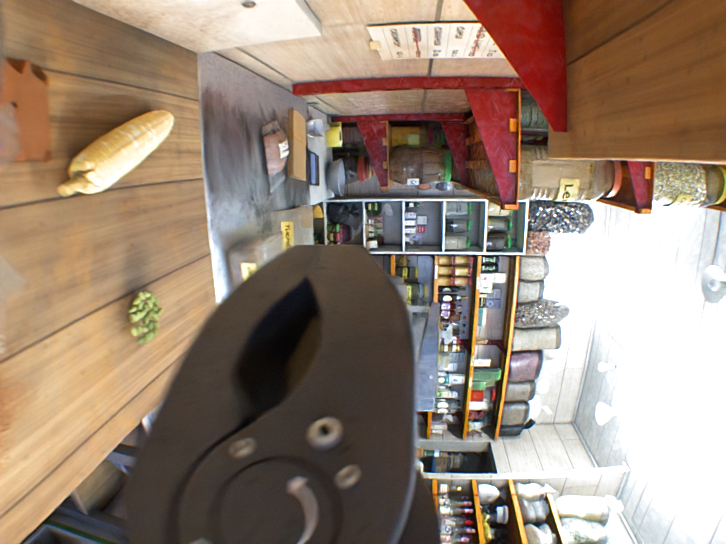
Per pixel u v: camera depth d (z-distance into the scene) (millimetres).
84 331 347
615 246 3218
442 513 2587
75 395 327
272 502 68
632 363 2829
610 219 3307
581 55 328
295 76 834
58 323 312
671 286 2335
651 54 213
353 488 69
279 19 431
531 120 895
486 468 3924
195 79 538
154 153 458
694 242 2070
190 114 535
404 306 109
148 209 453
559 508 2451
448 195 3477
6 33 235
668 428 2210
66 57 295
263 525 64
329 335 100
